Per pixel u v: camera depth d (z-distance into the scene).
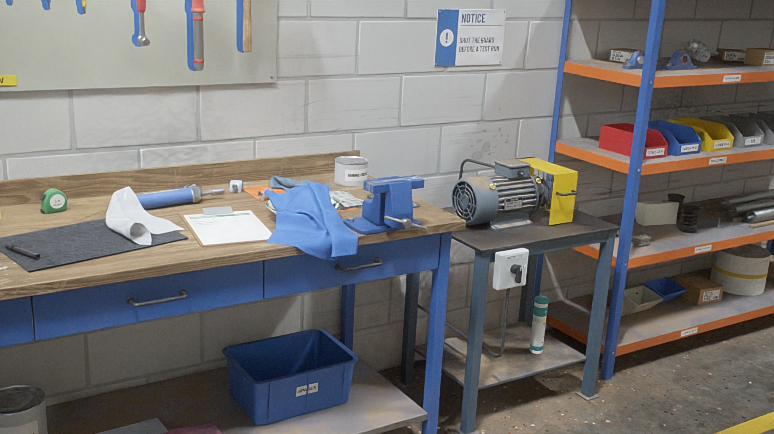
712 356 3.975
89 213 2.632
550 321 3.954
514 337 3.652
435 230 2.707
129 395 2.977
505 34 3.530
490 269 3.854
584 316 3.962
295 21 3.022
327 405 2.949
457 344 3.557
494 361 3.426
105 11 2.667
